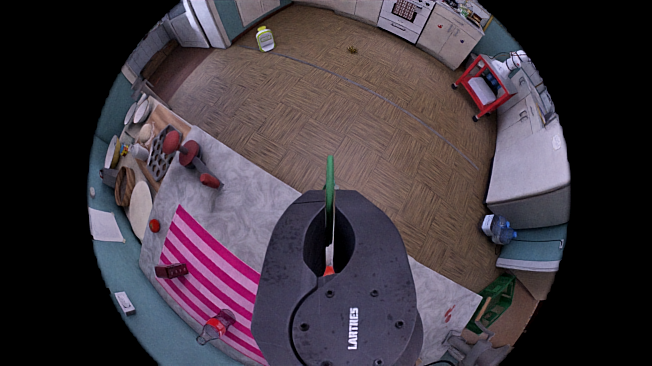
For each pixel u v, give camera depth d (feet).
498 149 4.430
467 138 4.774
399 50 5.201
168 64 4.995
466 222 4.387
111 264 0.740
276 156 4.442
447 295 1.441
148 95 2.024
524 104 2.936
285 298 0.211
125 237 1.407
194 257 1.408
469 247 4.288
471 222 4.393
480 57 3.019
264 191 1.526
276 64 4.877
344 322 0.186
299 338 0.168
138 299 0.880
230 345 1.280
